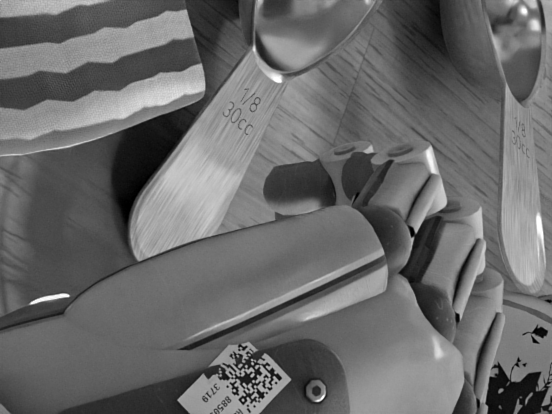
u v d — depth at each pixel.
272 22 0.450
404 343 0.197
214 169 0.429
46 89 0.384
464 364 0.216
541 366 0.458
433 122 0.515
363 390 0.193
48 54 0.385
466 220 0.229
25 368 0.177
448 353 0.202
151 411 0.178
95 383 0.178
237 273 0.188
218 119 0.424
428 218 0.230
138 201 0.413
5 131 0.376
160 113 0.409
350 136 0.485
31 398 0.175
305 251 0.192
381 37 0.493
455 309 0.208
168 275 0.187
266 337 0.189
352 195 0.229
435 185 0.217
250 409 0.184
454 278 0.215
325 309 0.193
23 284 0.396
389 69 0.497
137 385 0.180
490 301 0.236
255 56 0.427
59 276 0.404
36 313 0.187
